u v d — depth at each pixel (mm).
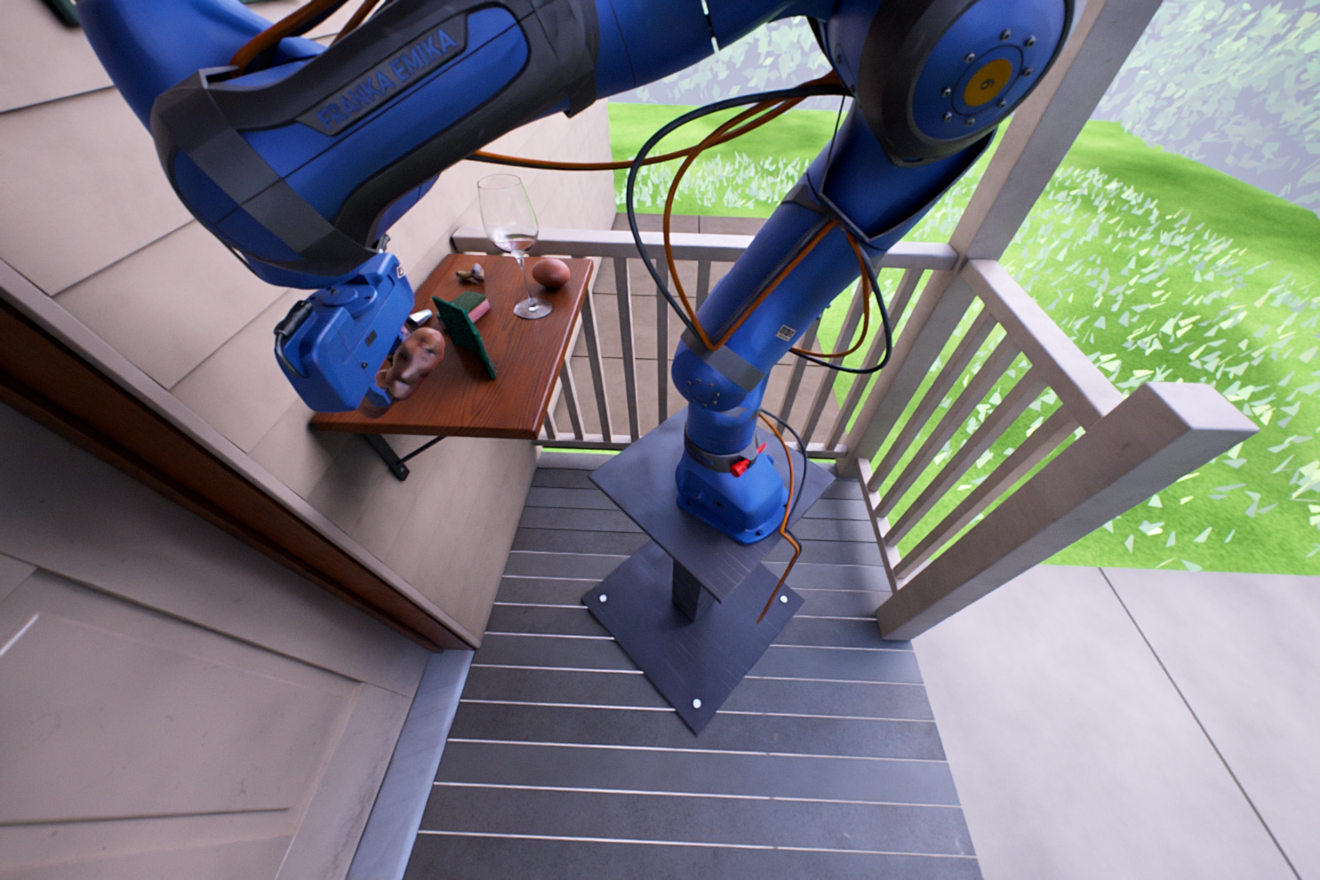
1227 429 527
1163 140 4807
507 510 1394
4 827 449
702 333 421
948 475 1039
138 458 513
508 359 734
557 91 219
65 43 374
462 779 1041
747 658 1222
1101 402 668
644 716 1135
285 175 220
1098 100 751
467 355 739
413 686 1137
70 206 382
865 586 1382
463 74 206
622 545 1457
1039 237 3098
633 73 242
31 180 360
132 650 544
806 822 1004
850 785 1051
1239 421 534
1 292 346
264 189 221
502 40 200
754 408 610
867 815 1015
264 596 712
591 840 977
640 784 1043
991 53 206
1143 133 5023
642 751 1086
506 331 787
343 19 666
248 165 214
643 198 3441
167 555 573
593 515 1530
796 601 1332
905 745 1107
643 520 738
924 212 357
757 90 5417
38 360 396
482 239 995
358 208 240
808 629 1290
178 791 602
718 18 230
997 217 907
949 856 973
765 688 1185
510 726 1114
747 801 1027
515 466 1456
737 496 686
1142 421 582
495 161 367
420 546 927
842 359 1252
